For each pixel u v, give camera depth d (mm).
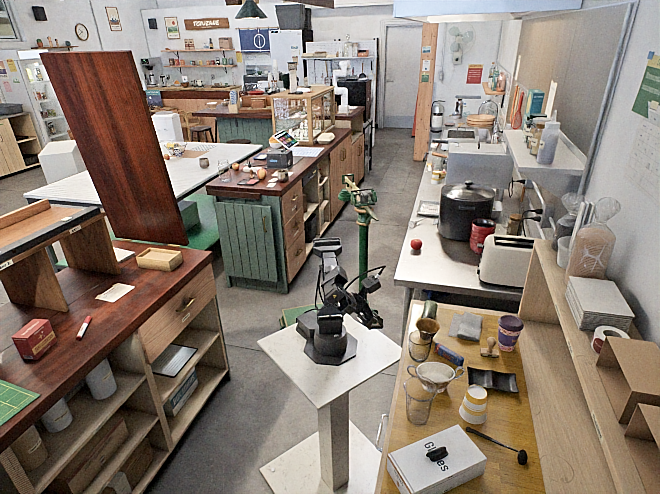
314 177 3944
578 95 1760
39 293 1733
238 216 3188
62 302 1720
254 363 2743
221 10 9205
